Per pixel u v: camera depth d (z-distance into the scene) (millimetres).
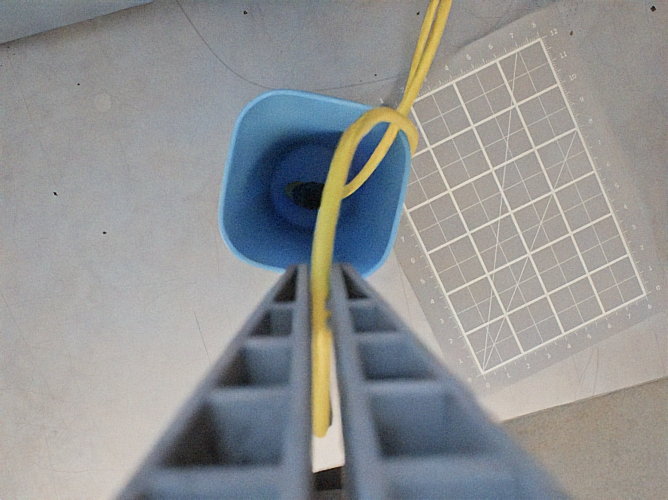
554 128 284
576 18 280
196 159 284
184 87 279
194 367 299
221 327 296
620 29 281
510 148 285
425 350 68
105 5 250
